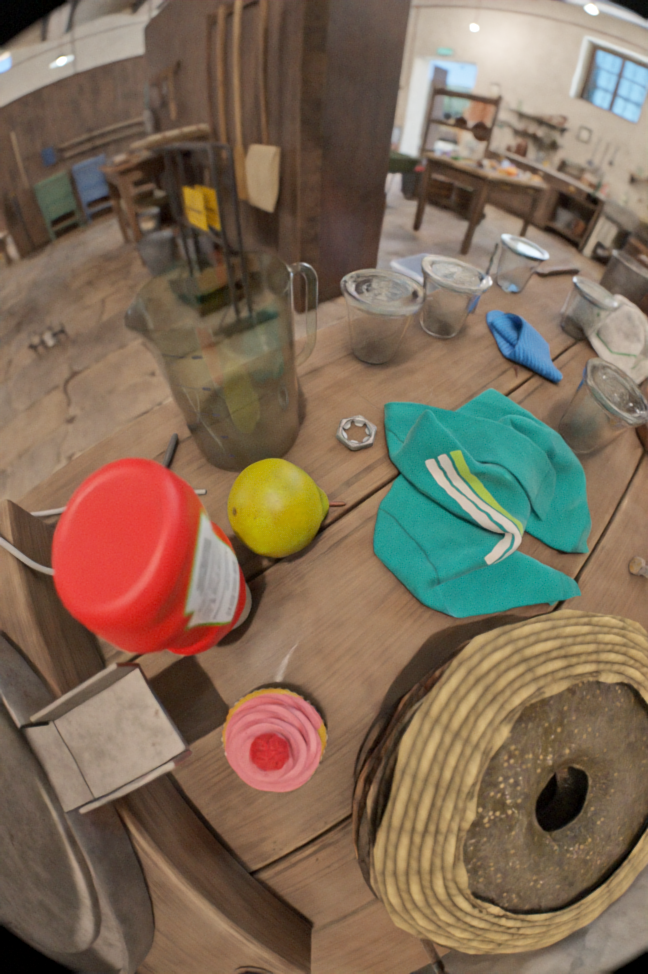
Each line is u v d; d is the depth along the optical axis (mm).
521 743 124
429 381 355
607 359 427
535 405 356
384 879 90
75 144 1840
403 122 3951
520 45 1572
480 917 68
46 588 179
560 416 352
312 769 147
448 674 143
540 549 267
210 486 275
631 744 118
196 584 118
